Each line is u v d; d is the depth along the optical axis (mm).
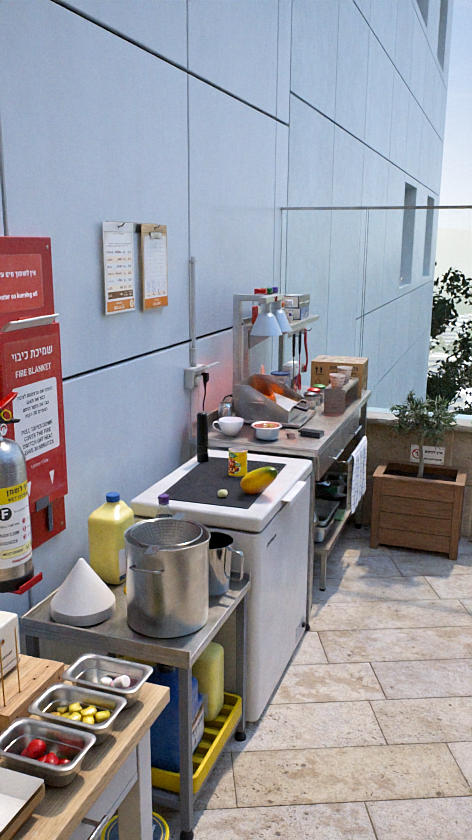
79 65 2360
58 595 2259
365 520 4699
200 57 3240
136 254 2837
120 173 2667
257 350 4385
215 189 3539
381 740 2664
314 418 3732
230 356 3947
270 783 2449
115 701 1461
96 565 2484
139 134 2776
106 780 1362
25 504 1948
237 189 3824
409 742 2654
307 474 3089
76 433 2538
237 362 3705
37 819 1244
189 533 2260
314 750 2610
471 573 4011
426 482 4122
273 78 4221
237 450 2916
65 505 2512
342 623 3478
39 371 2226
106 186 2583
